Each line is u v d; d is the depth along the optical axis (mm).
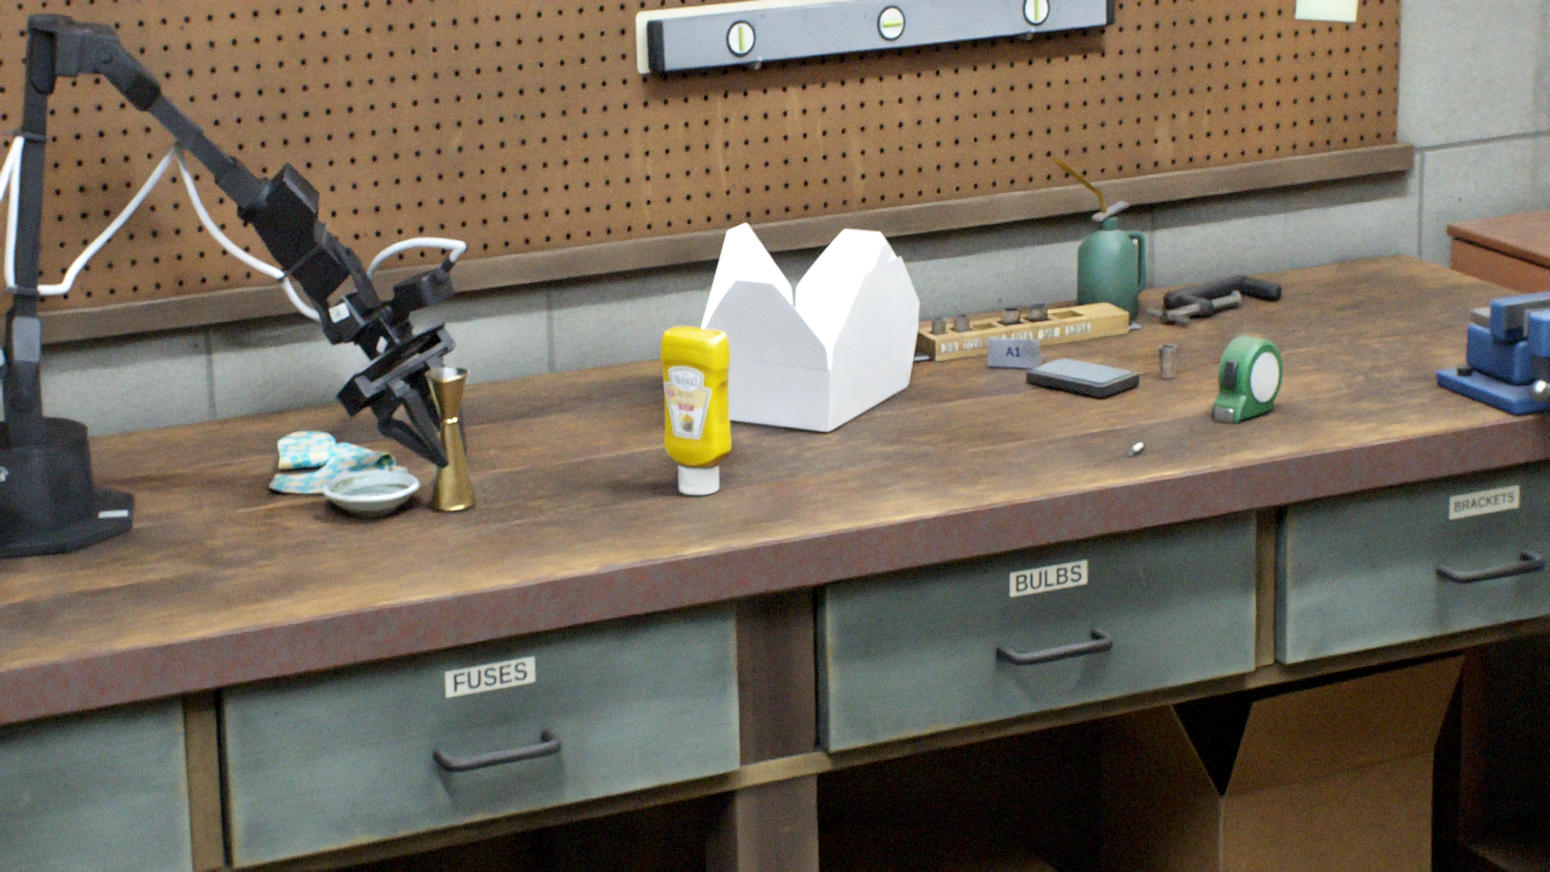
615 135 3791
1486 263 4186
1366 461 3456
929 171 3966
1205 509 3386
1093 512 3331
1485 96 4293
